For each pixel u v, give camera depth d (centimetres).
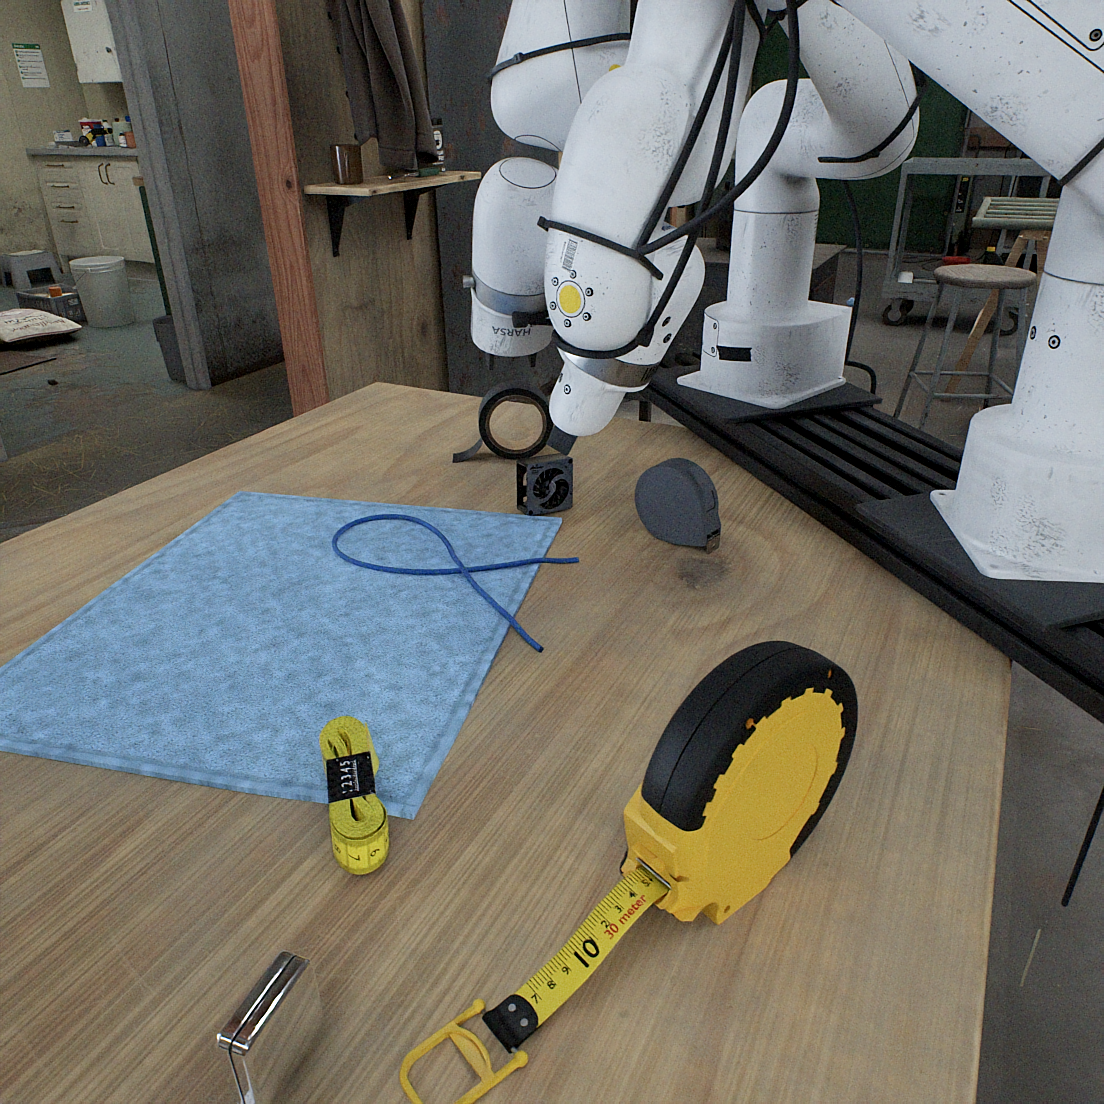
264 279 424.0
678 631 58.4
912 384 394.6
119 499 79.6
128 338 497.3
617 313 56.3
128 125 628.9
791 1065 32.2
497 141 307.3
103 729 49.6
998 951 134.3
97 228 653.3
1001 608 54.8
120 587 64.2
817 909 38.4
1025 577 54.4
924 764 46.5
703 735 33.6
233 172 395.0
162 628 59.1
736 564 66.6
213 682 53.5
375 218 262.4
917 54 40.8
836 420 83.3
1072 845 152.9
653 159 51.4
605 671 54.5
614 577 65.1
